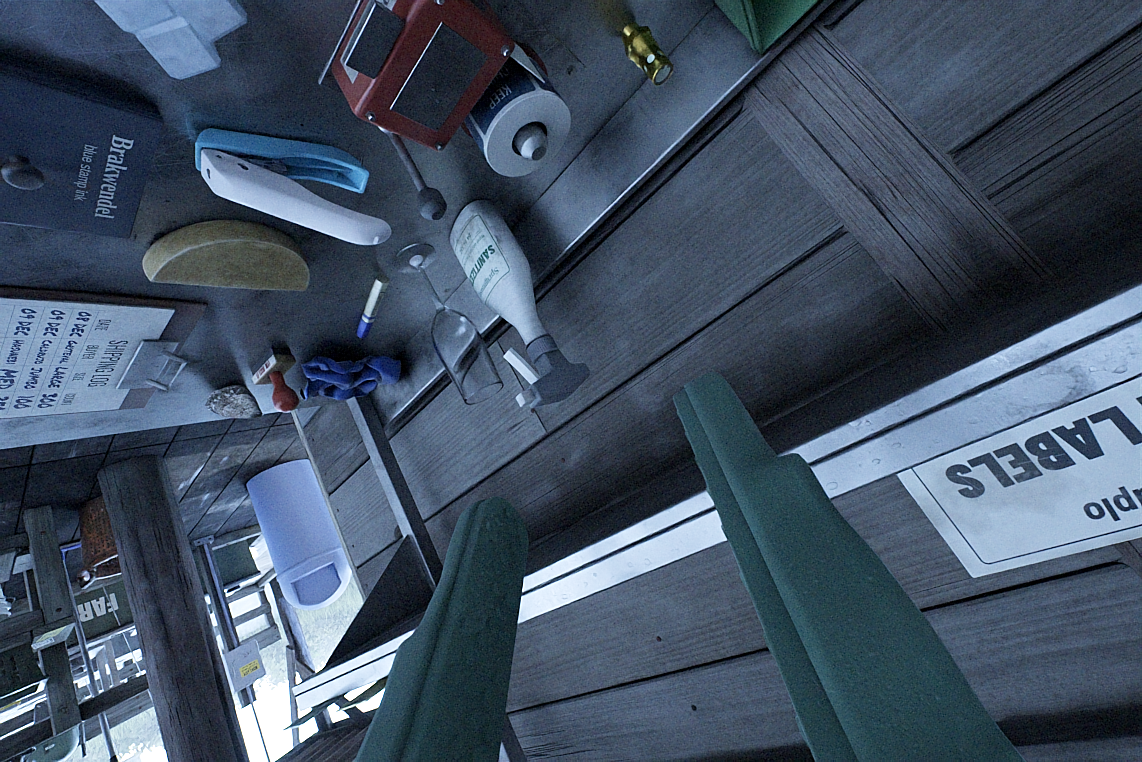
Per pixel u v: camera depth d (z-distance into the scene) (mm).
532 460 723
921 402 208
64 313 415
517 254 546
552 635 724
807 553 51
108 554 2341
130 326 465
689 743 605
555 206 612
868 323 464
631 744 656
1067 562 396
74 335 441
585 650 690
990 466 258
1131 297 171
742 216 524
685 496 281
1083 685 396
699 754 599
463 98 364
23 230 345
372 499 976
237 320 544
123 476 2268
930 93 425
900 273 444
